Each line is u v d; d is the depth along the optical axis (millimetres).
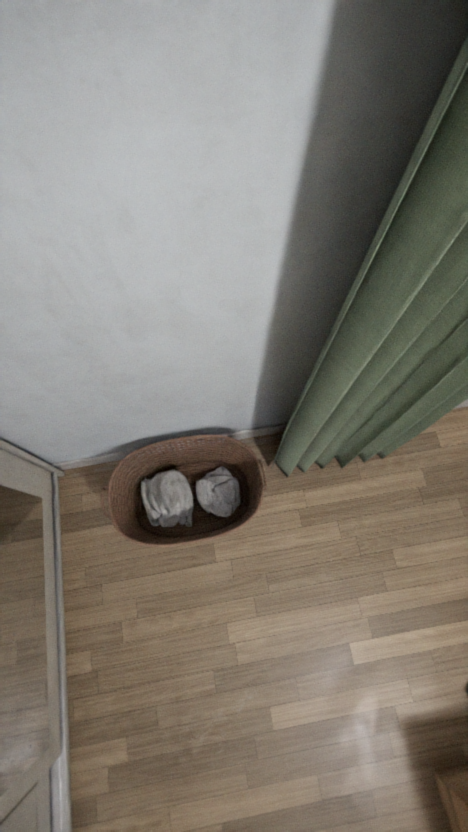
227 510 1647
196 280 768
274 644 1553
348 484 1736
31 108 452
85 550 1659
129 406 1270
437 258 477
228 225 656
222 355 1064
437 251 473
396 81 494
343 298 913
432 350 754
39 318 792
